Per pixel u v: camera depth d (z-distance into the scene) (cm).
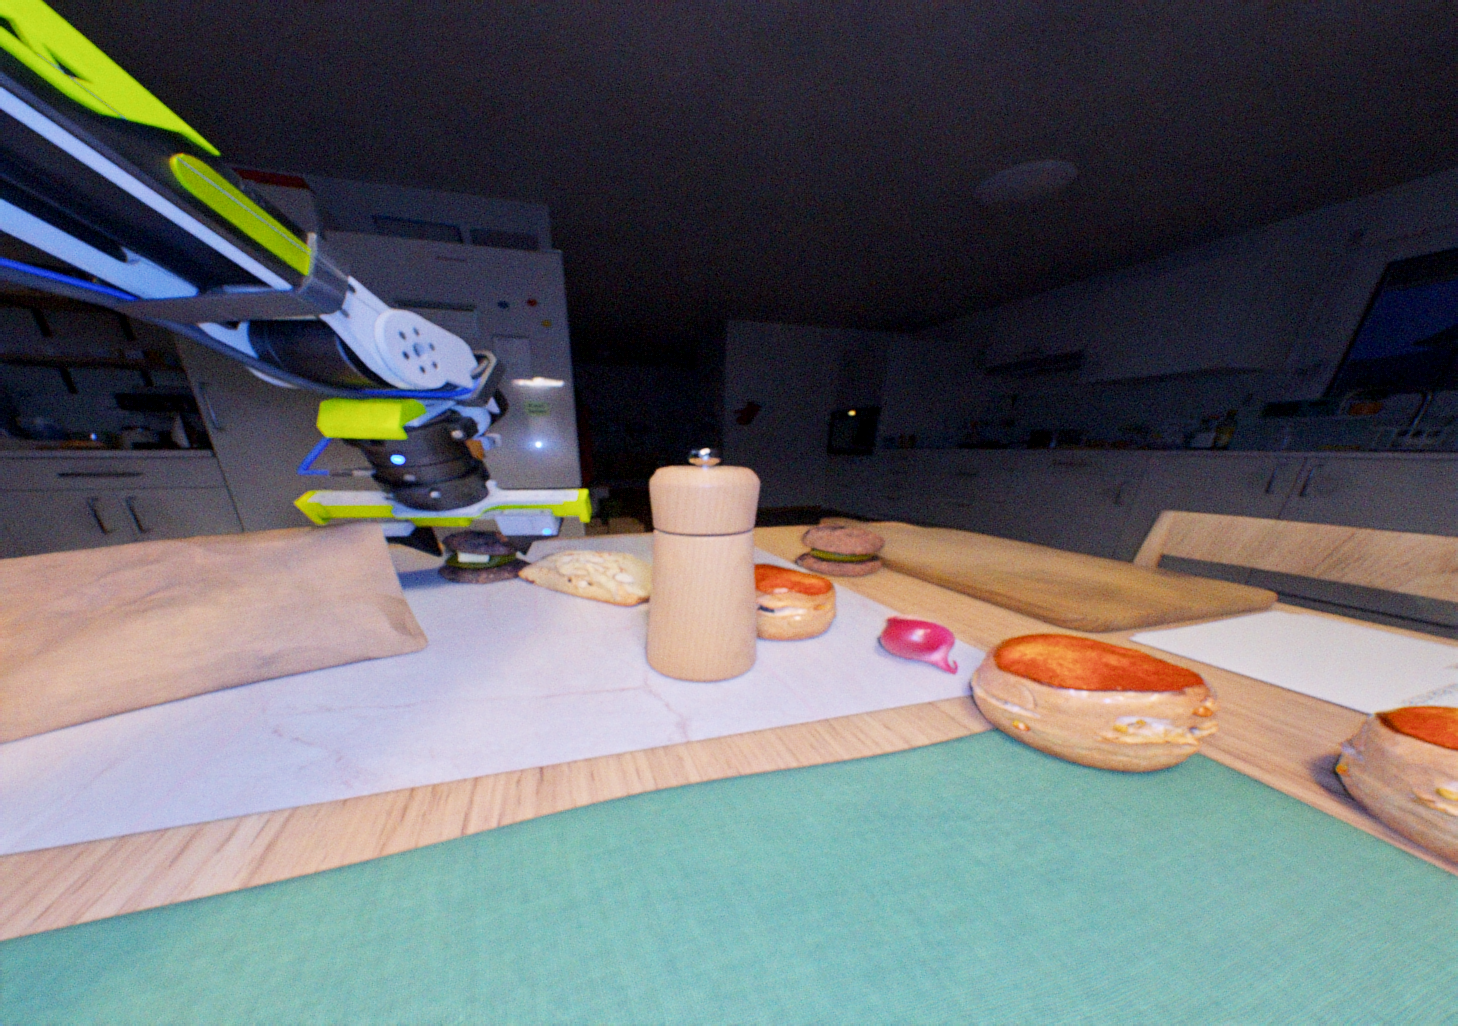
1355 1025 9.6
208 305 17.8
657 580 22.7
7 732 18.6
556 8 105.6
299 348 21.7
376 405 24.8
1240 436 222.5
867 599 36.2
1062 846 13.9
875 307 332.2
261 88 129.5
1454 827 13.0
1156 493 204.2
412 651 26.5
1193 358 207.8
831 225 209.1
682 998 10.1
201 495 147.7
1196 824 14.7
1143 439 258.1
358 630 25.6
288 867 13.2
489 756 17.8
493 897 12.3
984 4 104.5
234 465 145.5
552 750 18.2
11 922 11.7
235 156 159.9
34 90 10.5
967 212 197.3
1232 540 58.1
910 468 337.8
